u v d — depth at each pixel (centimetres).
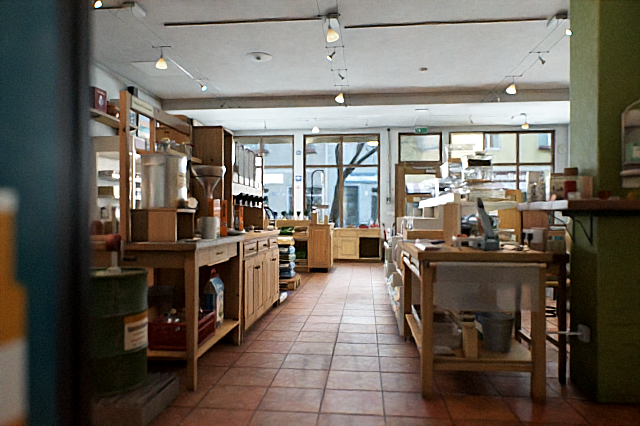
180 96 783.8
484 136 1043.1
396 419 230.4
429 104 761.3
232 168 401.6
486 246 254.8
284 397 258.4
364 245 1063.0
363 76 671.4
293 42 540.3
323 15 429.4
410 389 270.4
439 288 387.1
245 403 250.0
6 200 67.8
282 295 545.0
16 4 69.7
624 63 248.8
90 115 88.6
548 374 296.2
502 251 255.6
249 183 465.0
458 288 386.0
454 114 921.2
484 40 533.9
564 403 250.2
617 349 249.3
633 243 248.4
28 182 72.2
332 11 458.5
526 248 279.7
